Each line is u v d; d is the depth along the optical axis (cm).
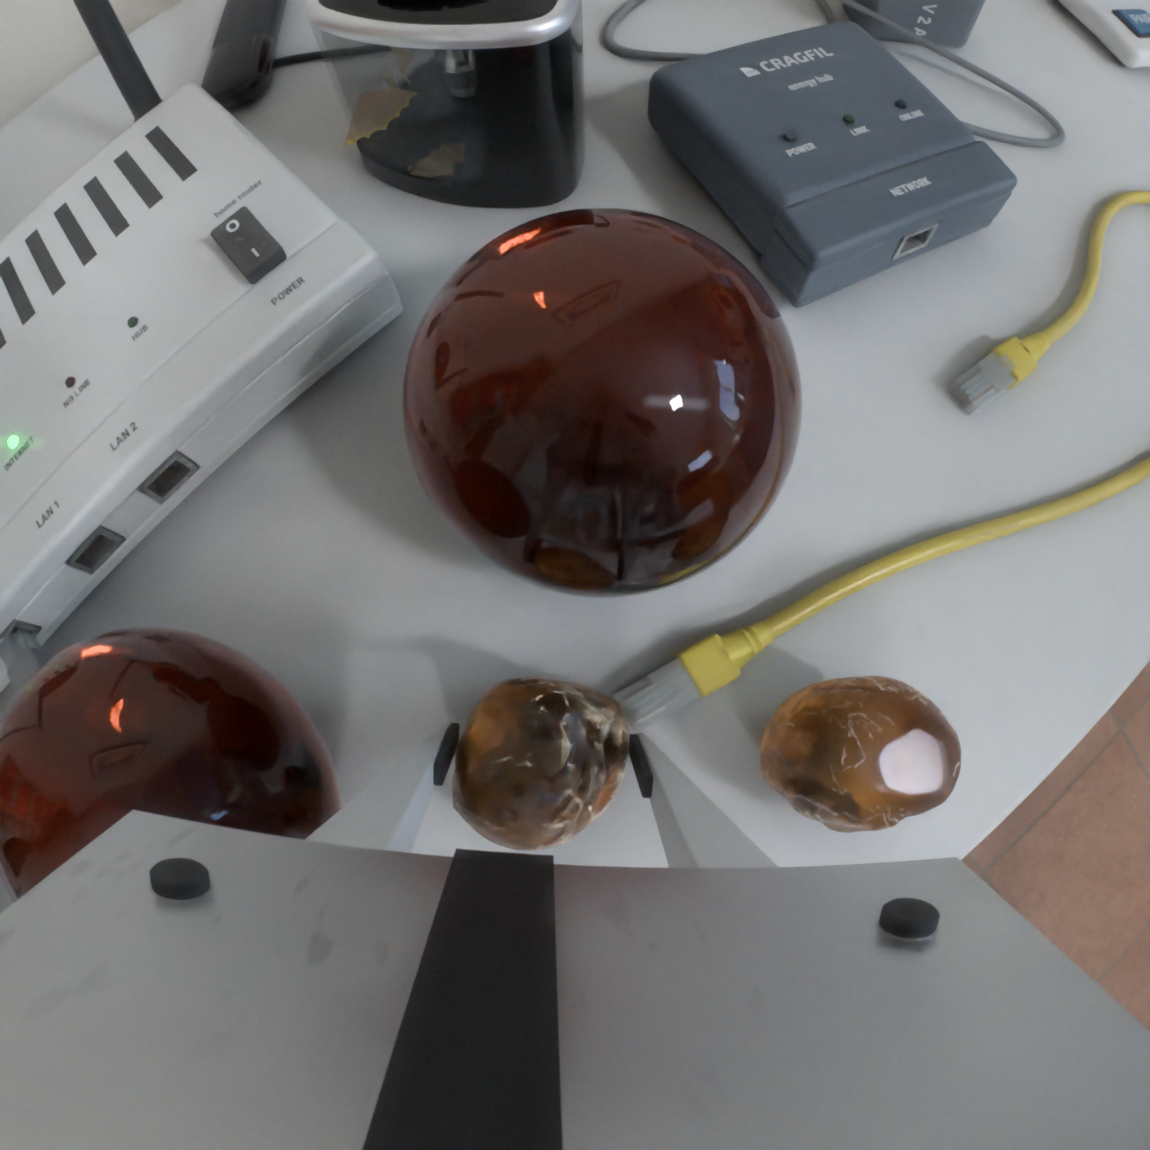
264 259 19.1
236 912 6.1
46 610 19.9
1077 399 22.5
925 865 8.0
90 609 21.6
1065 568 21.2
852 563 21.4
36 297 20.0
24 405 19.1
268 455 22.5
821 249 19.9
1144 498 21.7
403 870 7.5
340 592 21.6
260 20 25.8
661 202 24.2
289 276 19.6
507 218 24.2
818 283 21.5
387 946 6.0
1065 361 22.8
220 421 20.4
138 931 5.4
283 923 6.1
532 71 18.0
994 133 24.7
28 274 20.3
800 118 21.1
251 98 25.6
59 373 19.3
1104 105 25.8
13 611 18.5
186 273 19.9
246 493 22.3
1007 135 24.7
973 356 22.8
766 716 20.6
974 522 21.6
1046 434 22.2
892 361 22.8
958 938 6.3
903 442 22.2
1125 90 26.2
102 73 27.5
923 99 21.4
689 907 7.1
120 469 18.6
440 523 21.9
